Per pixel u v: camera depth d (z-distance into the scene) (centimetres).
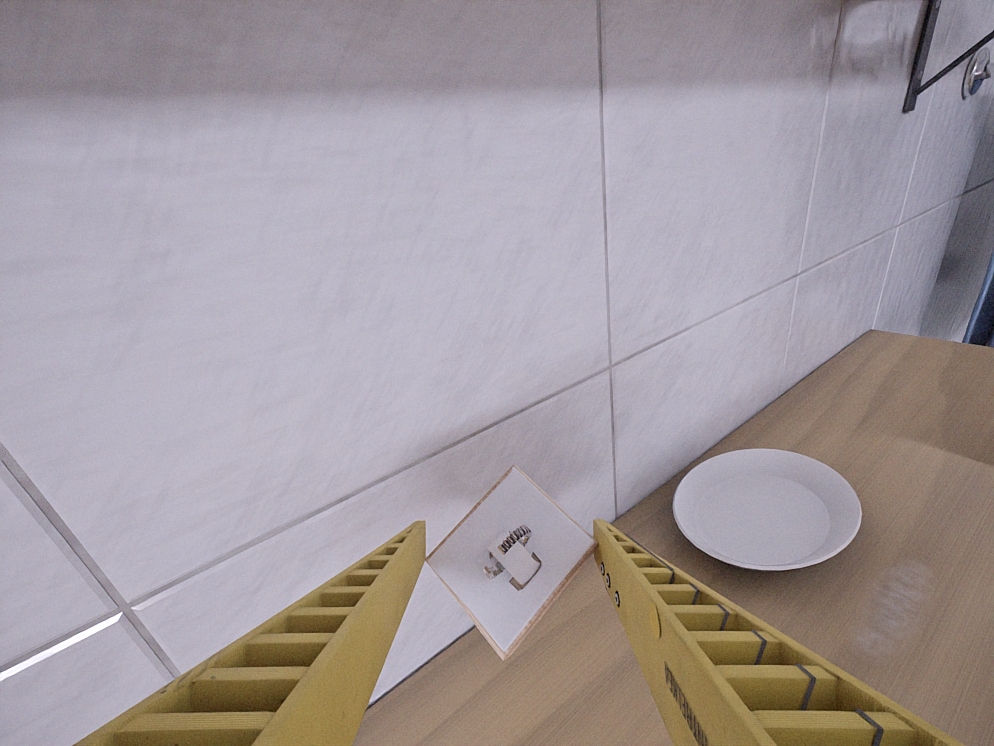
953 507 28.1
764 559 26.0
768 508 29.5
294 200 14.2
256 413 15.3
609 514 31.0
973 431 34.4
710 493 31.5
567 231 21.3
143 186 12.0
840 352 49.5
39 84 10.5
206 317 13.7
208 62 12.1
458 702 21.6
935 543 26.0
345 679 8.1
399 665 22.8
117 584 14.3
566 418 25.3
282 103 13.3
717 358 33.9
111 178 11.6
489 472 22.8
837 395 41.6
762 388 40.6
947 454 32.5
